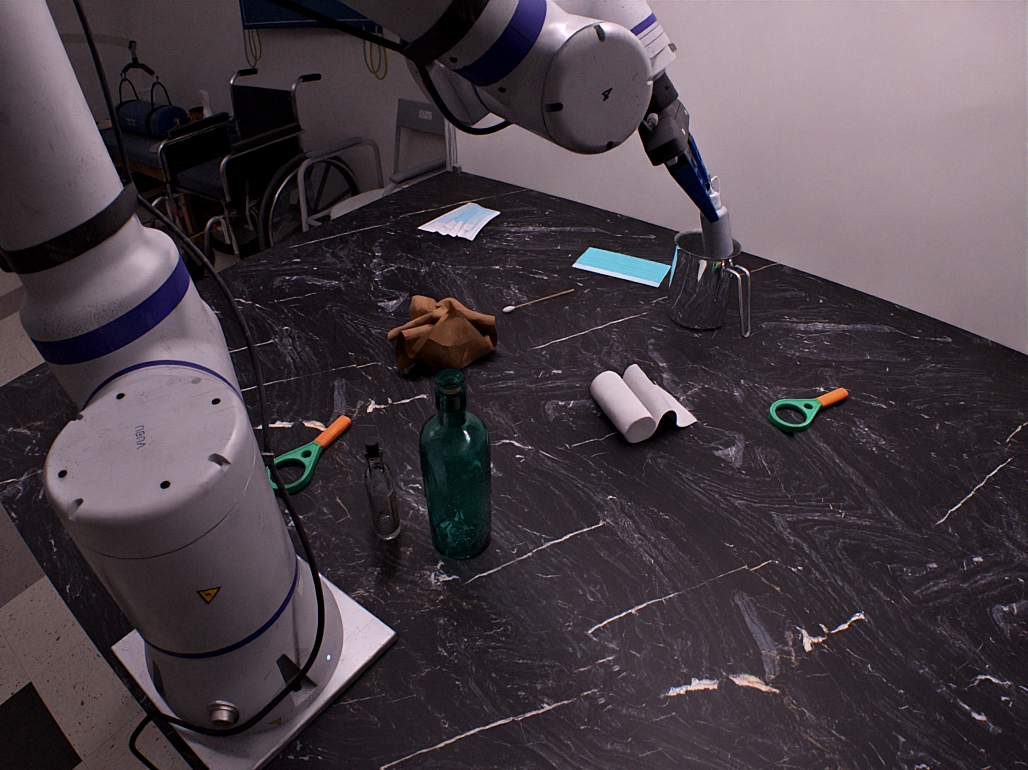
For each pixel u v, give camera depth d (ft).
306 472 2.627
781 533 2.404
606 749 1.769
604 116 1.496
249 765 1.664
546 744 1.785
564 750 1.770
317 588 1.700
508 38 1.356
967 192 3.204
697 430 2.884
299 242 4.445
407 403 3.038
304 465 2.684
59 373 1.663
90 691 4.530
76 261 1.508
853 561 2.281
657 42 1.891
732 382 3.165
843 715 1.801
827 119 3.528
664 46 1.910
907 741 1.703
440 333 3.114
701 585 2.228
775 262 4.220
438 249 4.320
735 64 3.699
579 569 2.296
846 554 2.309
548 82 1.395
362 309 3.711
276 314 3.679
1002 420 2.910
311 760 1.728
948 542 2.322
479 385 3.146
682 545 2.374
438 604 2.179
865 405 3.017
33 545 2.301
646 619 2.125
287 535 1.750
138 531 1.251
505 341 3.445
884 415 2.955
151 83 12.643
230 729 1.665
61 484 1.284
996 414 2.949
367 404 3.032
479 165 5.402
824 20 3.230
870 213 3.649
